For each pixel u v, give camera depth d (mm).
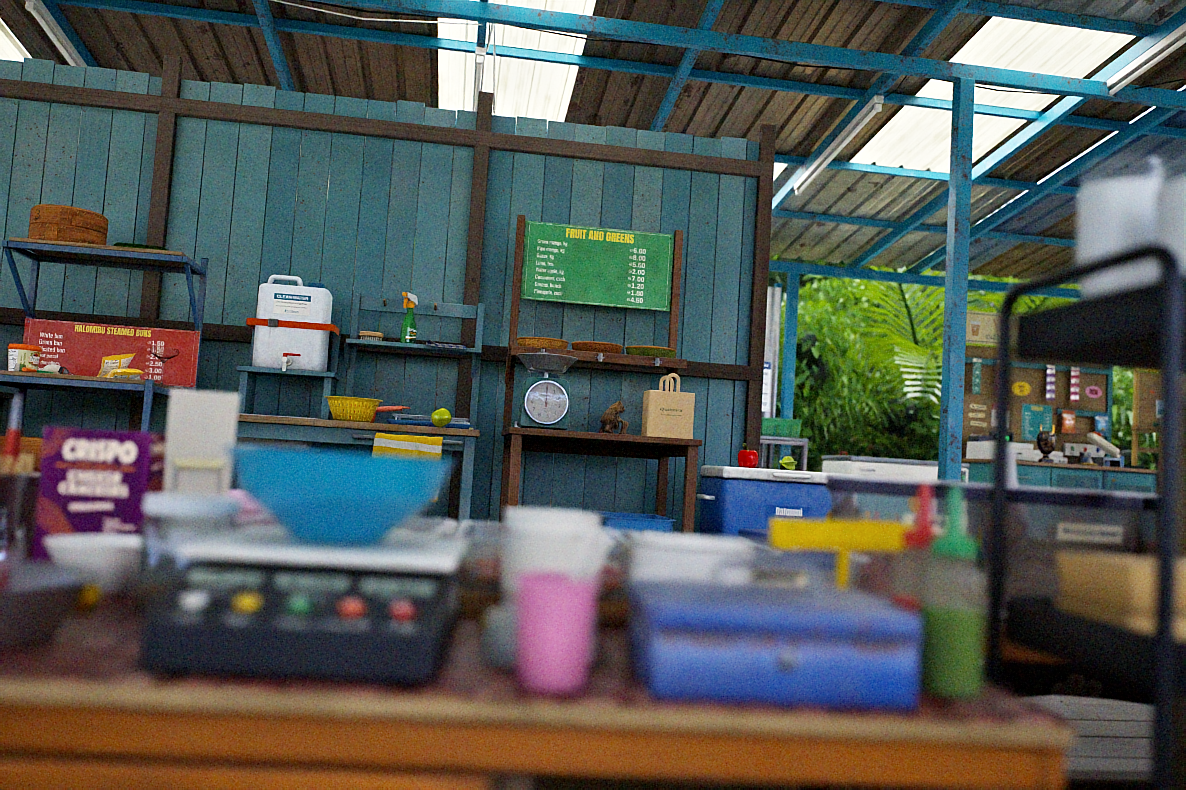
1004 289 8210
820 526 1203
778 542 1174
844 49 4771
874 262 8279
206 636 836
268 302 4080
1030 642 1108
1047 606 1084
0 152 4268
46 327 4069
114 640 989
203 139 4397
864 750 878
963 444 8024
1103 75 5005
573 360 3938
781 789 1435
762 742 872
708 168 4689
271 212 4421
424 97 5760
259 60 5447
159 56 5477
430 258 4514
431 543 1097
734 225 4739
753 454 4061
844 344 12456
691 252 4699
